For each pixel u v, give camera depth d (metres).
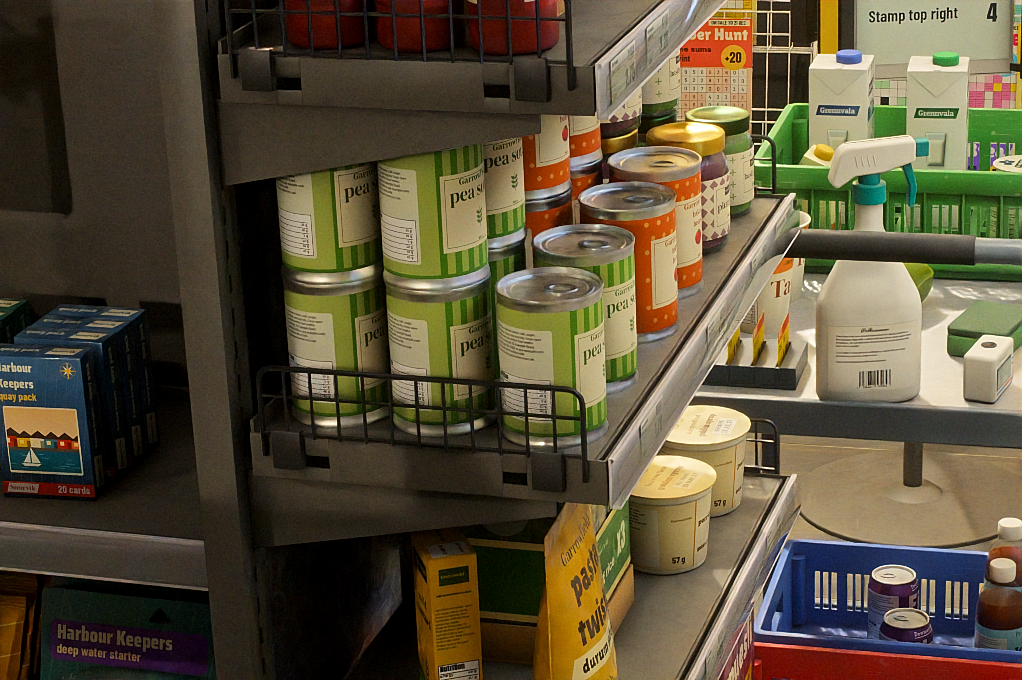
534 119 1.647
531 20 1.608
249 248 1.797
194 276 1.743
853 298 2.483
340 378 1.779
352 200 1.738
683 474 2.181
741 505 2.304
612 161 2.026
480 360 1.762
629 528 2.105
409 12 1.665
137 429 1.991
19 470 1.937
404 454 1.750
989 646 3.038
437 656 1.831
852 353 2.500
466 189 1.716
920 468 4.213
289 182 1.738
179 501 1.926
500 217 1.806
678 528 2.153
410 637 2.083
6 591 2.118
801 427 2.519
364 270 1.759
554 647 1.804
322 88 1.673
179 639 2.046
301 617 1.939
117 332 1.948
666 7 1.761
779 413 2.520
